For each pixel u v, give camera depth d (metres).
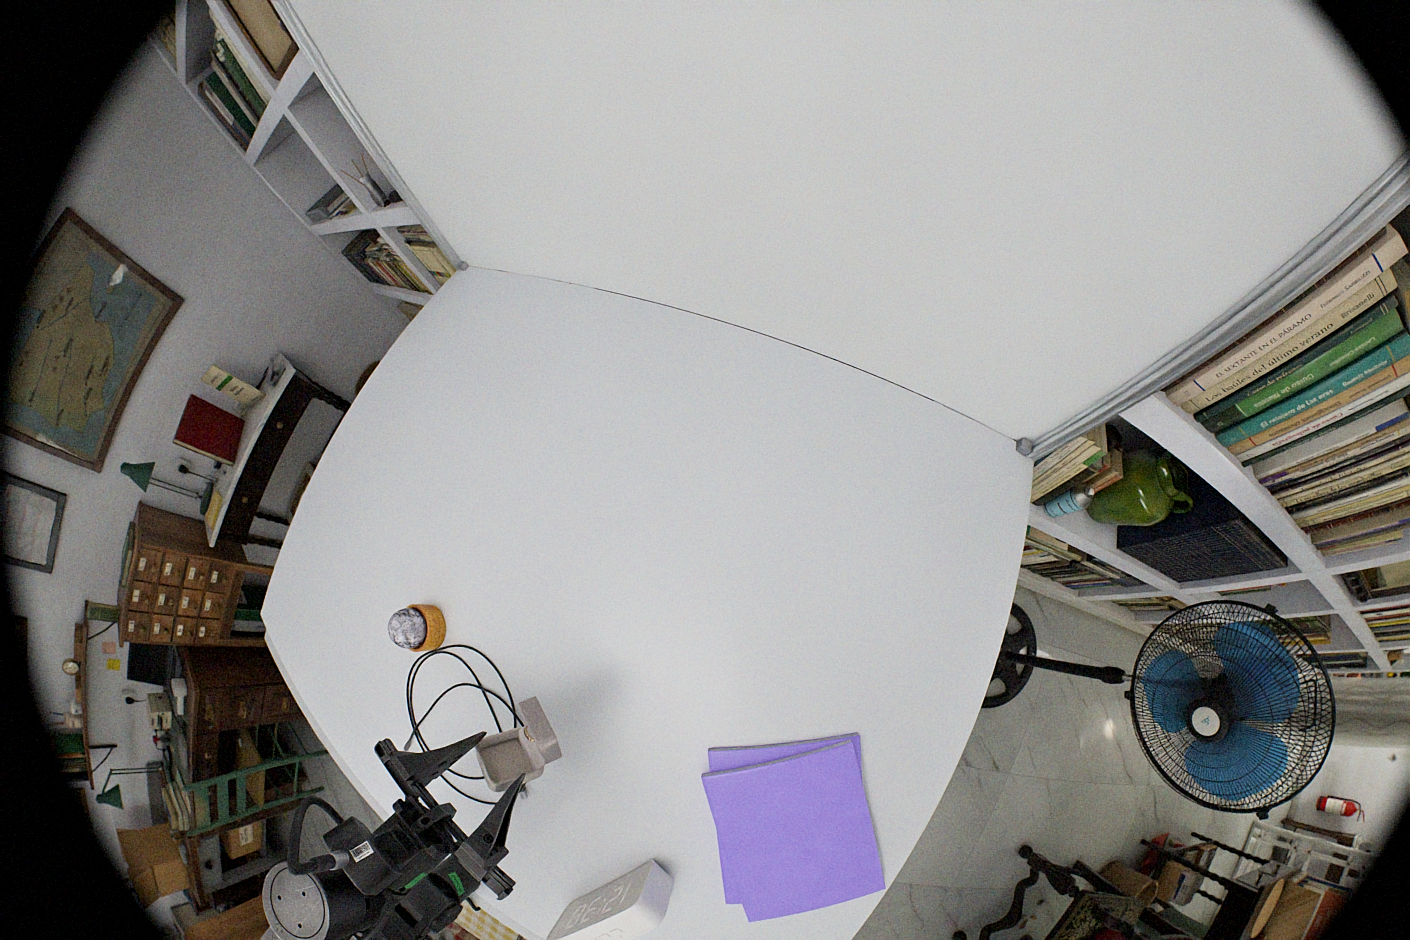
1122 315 0.201
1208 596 0.570
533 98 0.224
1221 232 0.089
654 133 0.251
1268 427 0.185
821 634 0.357
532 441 0.442
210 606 0.499
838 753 0.294
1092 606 1.059
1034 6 0.061
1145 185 0.110
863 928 0.698
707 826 0.279
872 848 0.249
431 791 0.267
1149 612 0.913
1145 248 0.144
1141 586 0.751
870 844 0.251
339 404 1.080
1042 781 0.878
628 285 0.505
